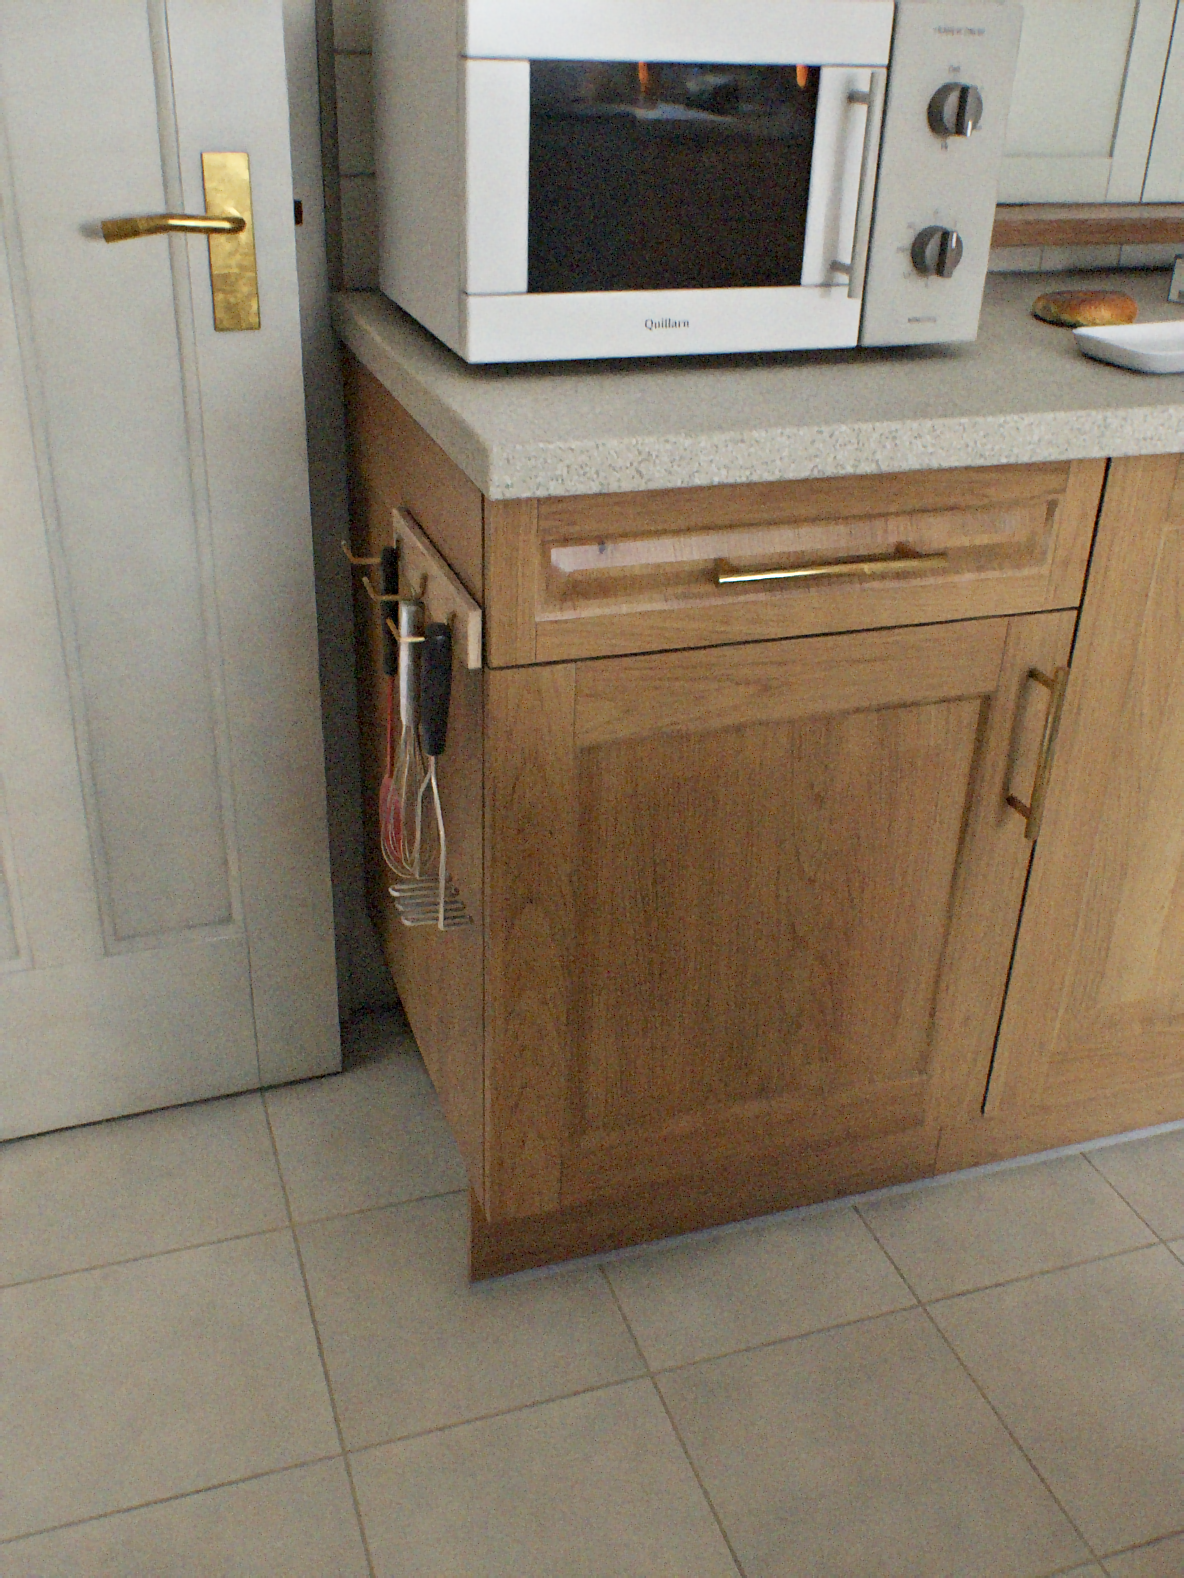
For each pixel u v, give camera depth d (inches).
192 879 65.90
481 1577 50.14
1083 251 71.46
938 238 49.72
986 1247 64.19
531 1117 54.51
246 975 68.49
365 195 59.95
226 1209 64.83
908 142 48.81
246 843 65.48
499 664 45.84
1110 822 57.68
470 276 46.23
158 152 52.73
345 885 74.39
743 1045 56.38
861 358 52.70
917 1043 59.74
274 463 58.54
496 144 44.72
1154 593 53.32
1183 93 69.93
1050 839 56.66
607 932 51.99
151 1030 68.00
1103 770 55.94
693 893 52.34
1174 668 54.87
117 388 55.73
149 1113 70.18
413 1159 67.95
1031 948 58.98
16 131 50.92
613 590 46.28
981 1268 63.11
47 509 56.40
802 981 55.88
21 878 62.49
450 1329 59.39
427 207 49.78
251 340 56.18
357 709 70.15
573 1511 52.42
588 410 44.92
